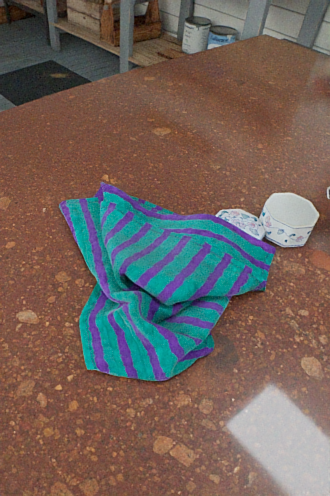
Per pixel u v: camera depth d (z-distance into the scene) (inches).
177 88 32.65
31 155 25.82
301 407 15.36
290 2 74.66
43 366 16.37
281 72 35.88
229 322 17.85
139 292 16.65
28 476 13.66
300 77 35.33
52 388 15.78
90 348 16.65
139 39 97.26
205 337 16.25
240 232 19.97
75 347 16.95
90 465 13.96
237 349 16.99
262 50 39.46
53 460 14.04
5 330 17.41
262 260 19.81
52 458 14.08
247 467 13.94
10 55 112.97
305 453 14.22
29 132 27.70
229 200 23.19
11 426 14.77
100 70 105.49
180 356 15.42
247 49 39.46
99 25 99.02
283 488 13.46
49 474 13.72
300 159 26.31
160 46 96.03
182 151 26.34
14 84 99.29
